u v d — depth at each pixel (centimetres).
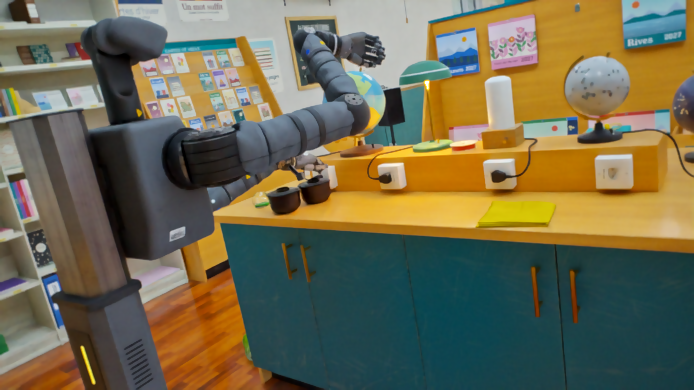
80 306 93.2
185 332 285.5
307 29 130.0
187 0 396.0
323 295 179.0
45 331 296.1
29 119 87.0
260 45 456.5
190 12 398.2
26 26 280.6
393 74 632.9
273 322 201.4
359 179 194.6
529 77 335.7
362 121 110.6
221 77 408.5
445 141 182.7
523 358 137.9
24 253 288.9
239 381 227.2
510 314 136.3
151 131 94.4
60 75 321.3
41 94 297.7
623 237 111.2
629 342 119.5
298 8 496.1
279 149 99.2
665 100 294.0
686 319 110.6
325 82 118.7
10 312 300.6
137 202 94.6
